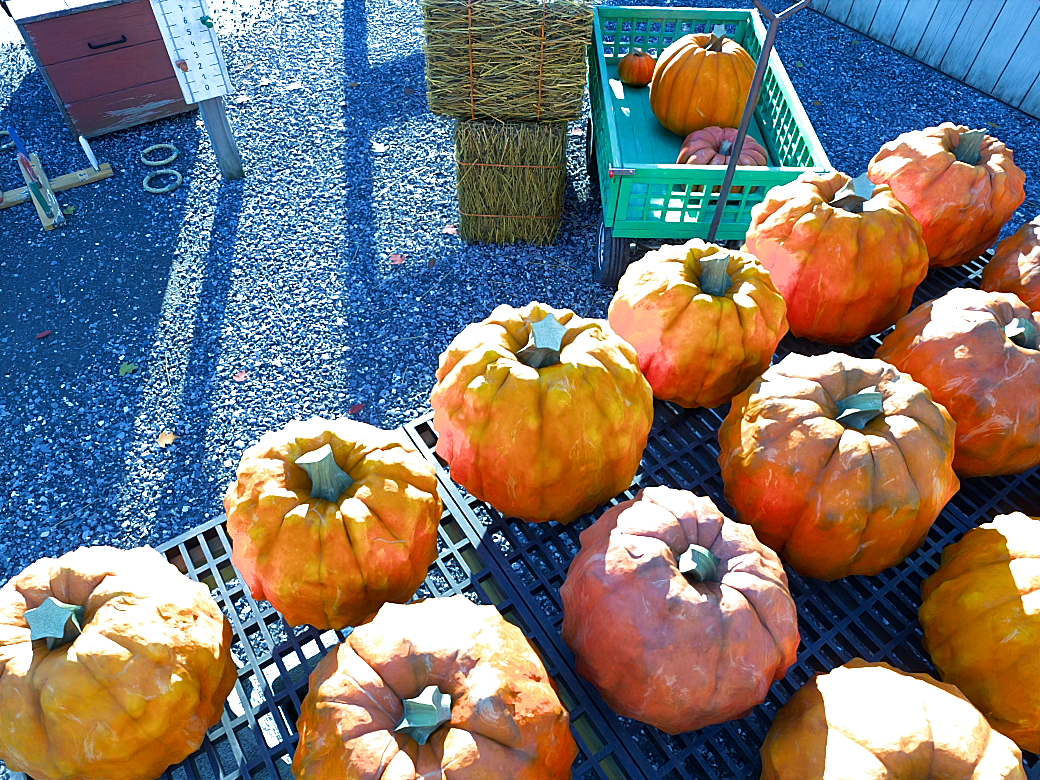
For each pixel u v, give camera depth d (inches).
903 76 130.51
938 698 26.18
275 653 34.48
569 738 26.57
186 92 92.86
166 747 28.02
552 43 75.31
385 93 122.54
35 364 82.06
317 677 26.15
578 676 34.10
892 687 26.77
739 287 39.38
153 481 72.39
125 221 98.92
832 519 31.39
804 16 145.56
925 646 33.51
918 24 130.53
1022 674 28.25
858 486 30.93
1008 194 47.00
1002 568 30.14
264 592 31.47
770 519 34.09
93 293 89.70
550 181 88.56
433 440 43.87
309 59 129.51
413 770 22.98
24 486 71.81
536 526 70.23
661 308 38.95
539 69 77.76
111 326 86.15
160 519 69.74
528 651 26.76
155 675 26.87
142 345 84.19
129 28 102.32
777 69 86.54
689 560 27.82
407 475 31.50
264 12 141.45
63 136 111.58
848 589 37.23
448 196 104.01
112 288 90.27
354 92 122.32
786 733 27.70
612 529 29.33
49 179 103.08
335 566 29.34
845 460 31.09
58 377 80.91
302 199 103.00
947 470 31.46
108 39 101.76
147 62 106.54
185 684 27.52
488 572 37.41
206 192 103.56
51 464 73.27
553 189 89.93
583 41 75.17
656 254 41.35
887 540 31.70
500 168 87.36
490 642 25.83
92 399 78.82
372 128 115.24
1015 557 30.20
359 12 142.22
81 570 28.28
